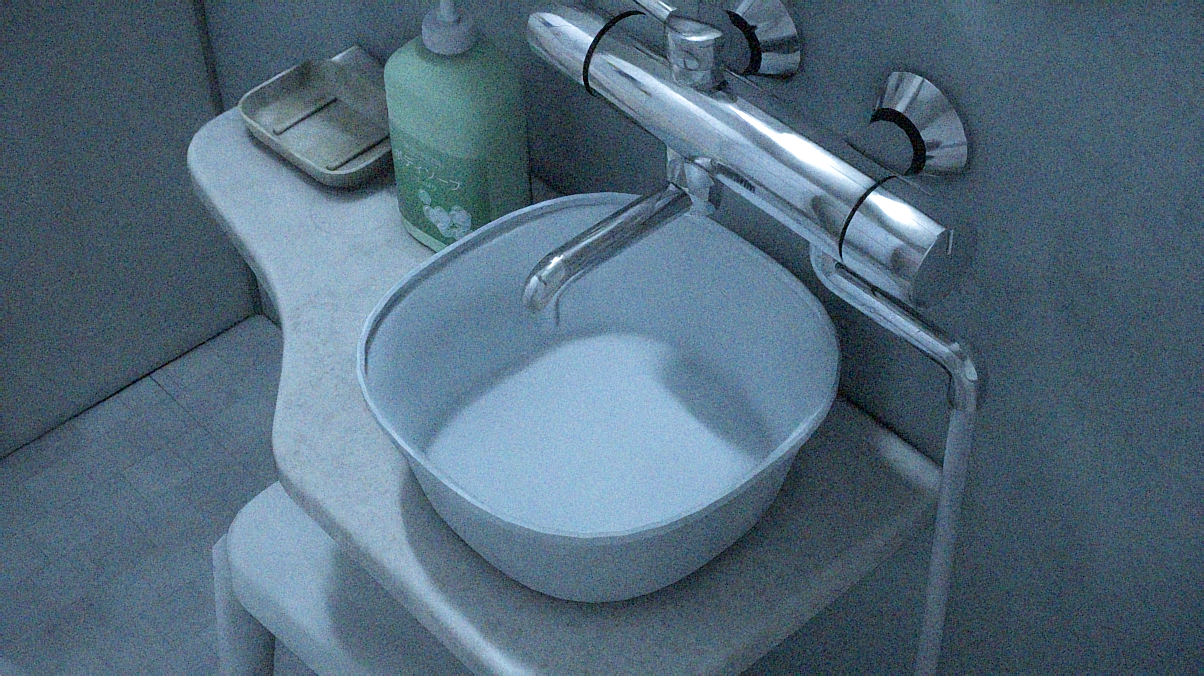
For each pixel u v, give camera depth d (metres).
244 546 1.356
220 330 1.933
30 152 1.662
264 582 1.338
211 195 1.390
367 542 1.162
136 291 1.829
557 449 1.203
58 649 1.669
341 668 1.298
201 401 1.870
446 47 1.228
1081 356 1.052
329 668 1.313
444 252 1.195
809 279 1.208
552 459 1.197
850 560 1.146
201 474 1.805
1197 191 0.931
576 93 1.308
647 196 1.092
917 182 1.084
